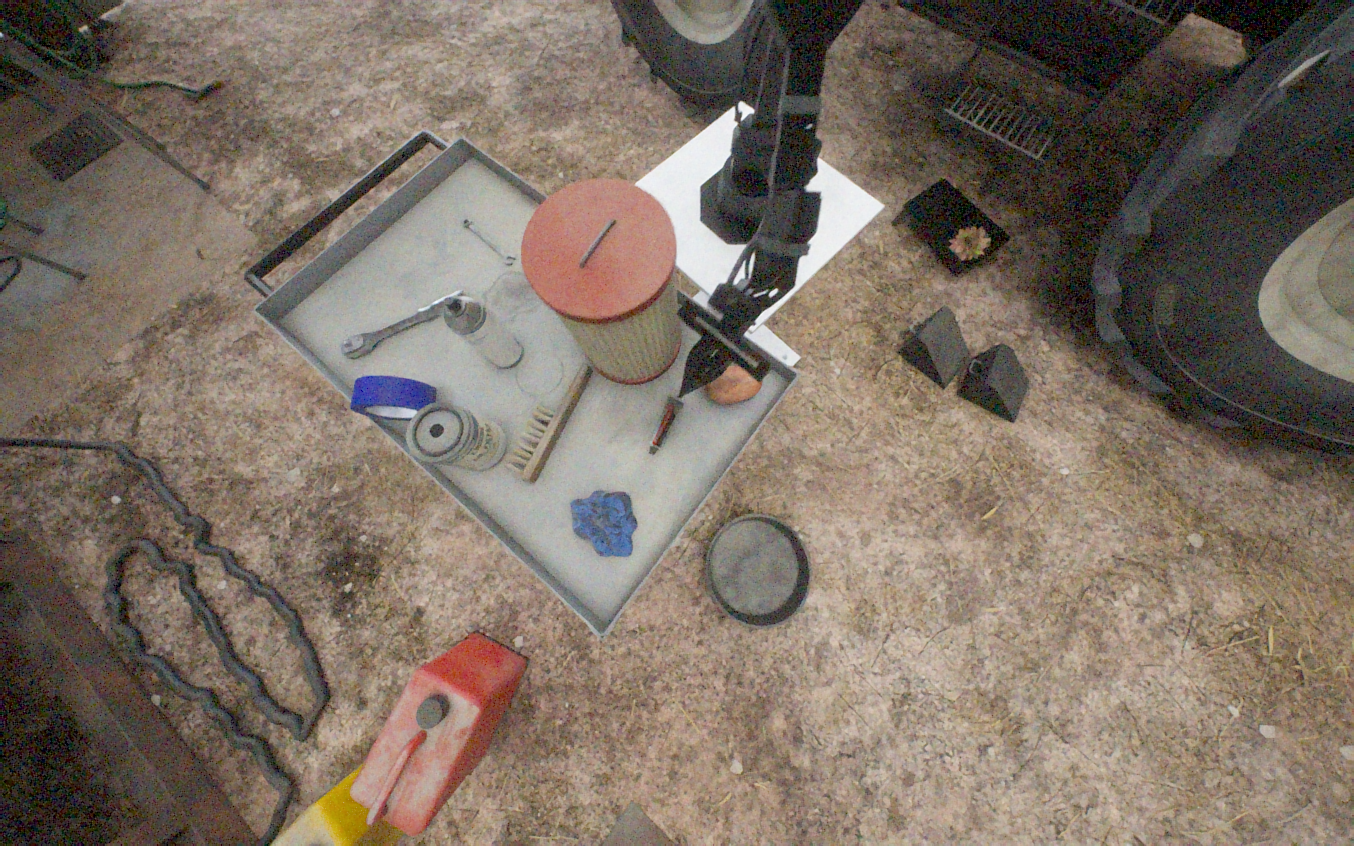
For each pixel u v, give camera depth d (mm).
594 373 727
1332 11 806
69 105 1988
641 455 686
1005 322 1652
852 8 377
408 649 1325
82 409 1556
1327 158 831
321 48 2098
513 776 1229
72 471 1489
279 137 1932
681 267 761
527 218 821
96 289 1700
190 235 1775
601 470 679
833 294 1690
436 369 730
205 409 1555
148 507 1453
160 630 1342
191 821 1123
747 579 1379
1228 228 1003
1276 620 1345
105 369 1602
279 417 1545
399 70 2053
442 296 771
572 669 1308
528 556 629
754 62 1489
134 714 1226
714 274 757
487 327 605
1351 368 1109
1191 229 1049
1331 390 1148
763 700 1283
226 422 1540
